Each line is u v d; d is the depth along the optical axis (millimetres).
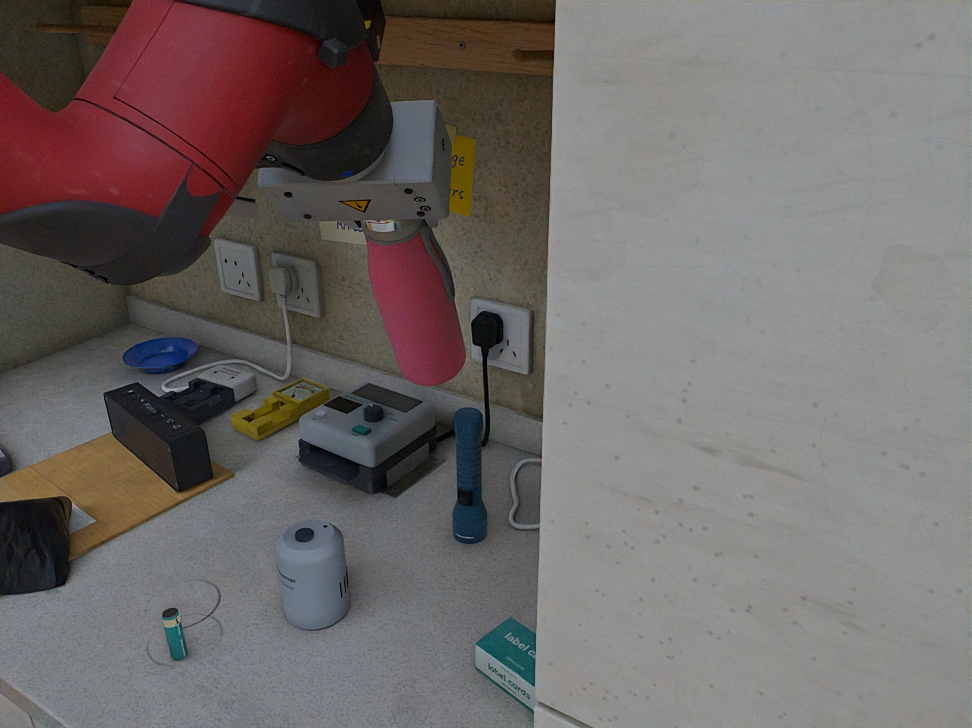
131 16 382
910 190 213
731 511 280
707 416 271
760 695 303
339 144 493
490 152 916
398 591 809
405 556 857
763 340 250
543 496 324
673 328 265
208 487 965
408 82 940
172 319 1347
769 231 237
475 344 990
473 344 993
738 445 269
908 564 253
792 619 283
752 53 221
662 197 251
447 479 986
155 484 968
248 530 897
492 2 847
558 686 361
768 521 273
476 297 1002
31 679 709
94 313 1358
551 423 307
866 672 275
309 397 1117
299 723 668
